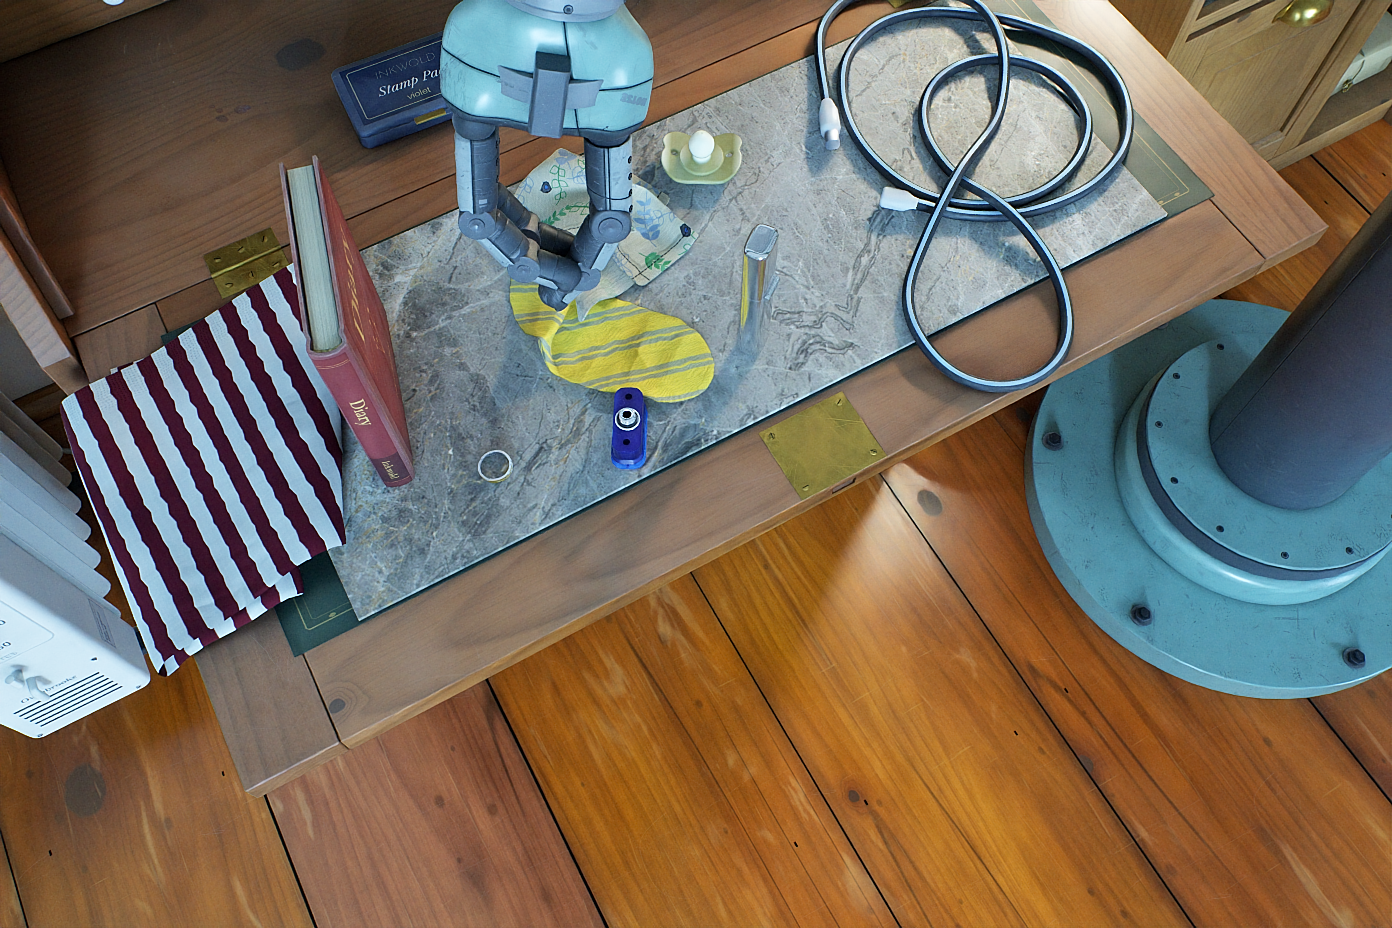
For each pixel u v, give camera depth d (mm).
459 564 681
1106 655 1435
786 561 1494
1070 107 823
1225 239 777
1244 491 1372
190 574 677
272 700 651
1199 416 1417
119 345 753
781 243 776
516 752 1394
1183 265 769
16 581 1084
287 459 689
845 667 1433
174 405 726
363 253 777
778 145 812
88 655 1217
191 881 1335
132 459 710
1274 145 1618
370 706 649
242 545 678
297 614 672
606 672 1435
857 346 741
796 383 730
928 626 1454
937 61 844
